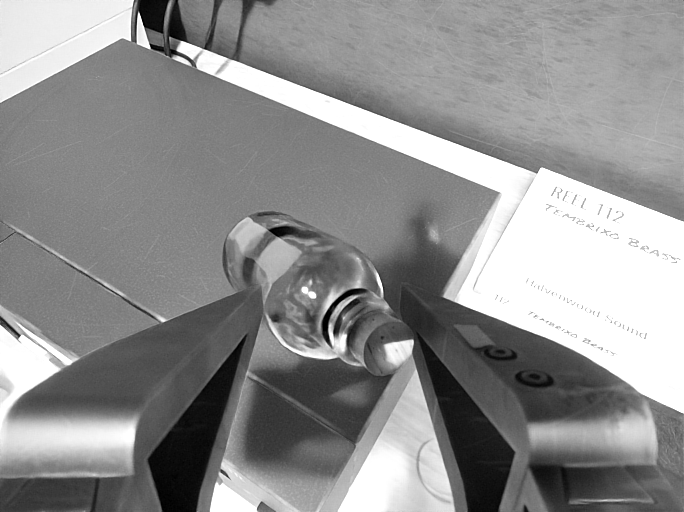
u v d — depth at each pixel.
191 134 0.414
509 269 0.459
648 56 0.455
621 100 0.494
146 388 0.075
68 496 0.066
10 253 0.329
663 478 0.069
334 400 0.273
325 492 0.243
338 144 0.413
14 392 0.392
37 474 0.069
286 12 0.629
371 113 0.641
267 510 0.281
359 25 0.587
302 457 0.253
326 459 0.253
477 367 0.088
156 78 0.464
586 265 0.465
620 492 0.067
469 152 0.598
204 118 0.428
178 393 0.084
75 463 0.068
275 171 0.389
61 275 0.320
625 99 0.491
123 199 0.364
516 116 0.564
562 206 0.513
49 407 0.070
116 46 0.496
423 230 0.355
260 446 0.256
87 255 0.330
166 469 0.102
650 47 0.450
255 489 0.260
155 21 0.770
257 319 0.140
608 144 0.531
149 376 0.079
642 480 0.069
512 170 0.580
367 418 0.267
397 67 0.600
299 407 0.271
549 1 0.465
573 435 0.070
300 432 0.261
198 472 0.101
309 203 0.368
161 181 0.377
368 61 0.616
